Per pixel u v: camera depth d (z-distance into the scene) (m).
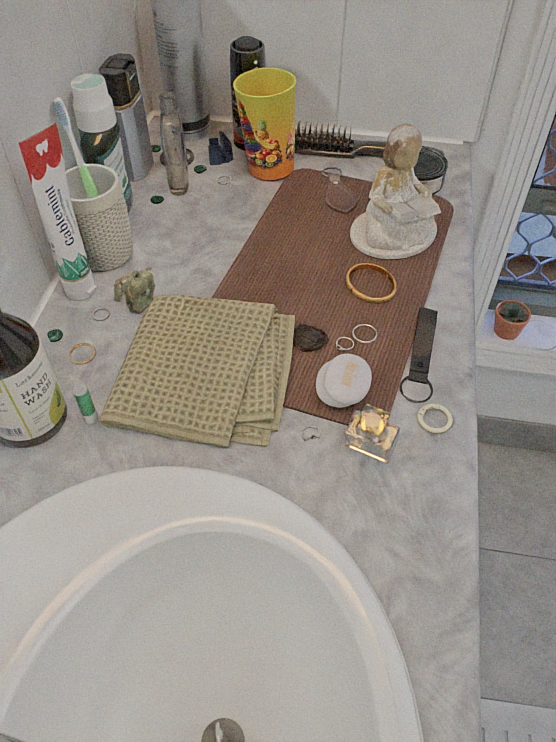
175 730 0.578
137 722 0.577
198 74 0.909
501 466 1.506
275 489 0.605
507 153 0.969
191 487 0.589
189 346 0.685
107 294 0.769
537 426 1.463
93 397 0.673
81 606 0.532
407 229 0.787
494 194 1.023
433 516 0.588
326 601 0.543
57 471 0.617
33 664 0.498
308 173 0.917
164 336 0.697
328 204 0.867
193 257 0.811
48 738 0.527
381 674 0.488
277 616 0.602
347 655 0.530
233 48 0.858
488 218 1.061
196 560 0.591
